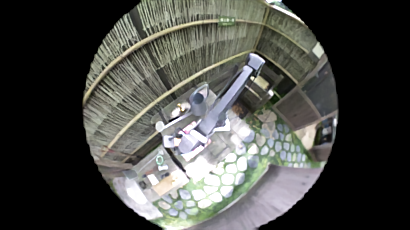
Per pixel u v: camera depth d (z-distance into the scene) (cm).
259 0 36.0
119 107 46.7
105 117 37.1
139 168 54.3
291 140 136.8
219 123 51.3
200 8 34.4
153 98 71.5
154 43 37.8
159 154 63.4
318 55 39.7
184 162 55.7
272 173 92.6
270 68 129.9
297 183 40.3
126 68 35.4
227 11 44.8
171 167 59.3
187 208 82.7
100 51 13.3
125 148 77.1
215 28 56.3
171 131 65.7
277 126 152.3
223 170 119.8
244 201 77.8
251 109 140.4
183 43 53.3
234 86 34.0
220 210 83.1
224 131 67.0
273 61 114.3
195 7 31.5
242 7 44.9
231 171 118.7
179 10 29.2
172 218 65.3
